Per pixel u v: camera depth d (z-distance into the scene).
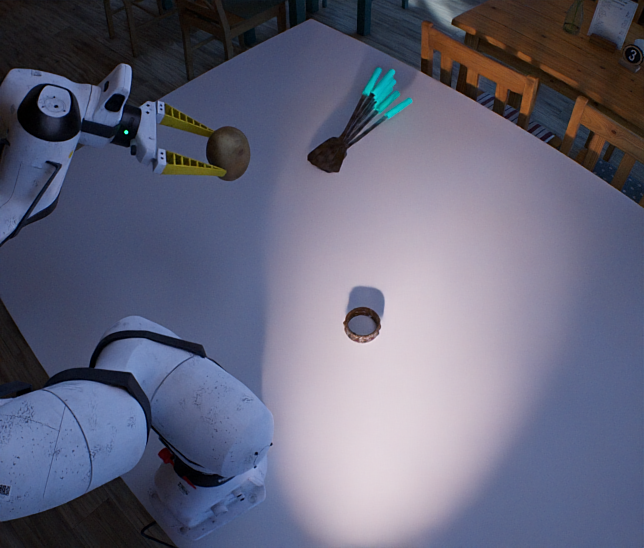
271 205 1.244
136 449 0.497
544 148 1.347
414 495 0.876
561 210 1.225
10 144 0.600
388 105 1.394
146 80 2.930
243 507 0.862
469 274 1.127
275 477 0.900
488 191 1.259
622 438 0.909
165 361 0.600
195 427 0.565
